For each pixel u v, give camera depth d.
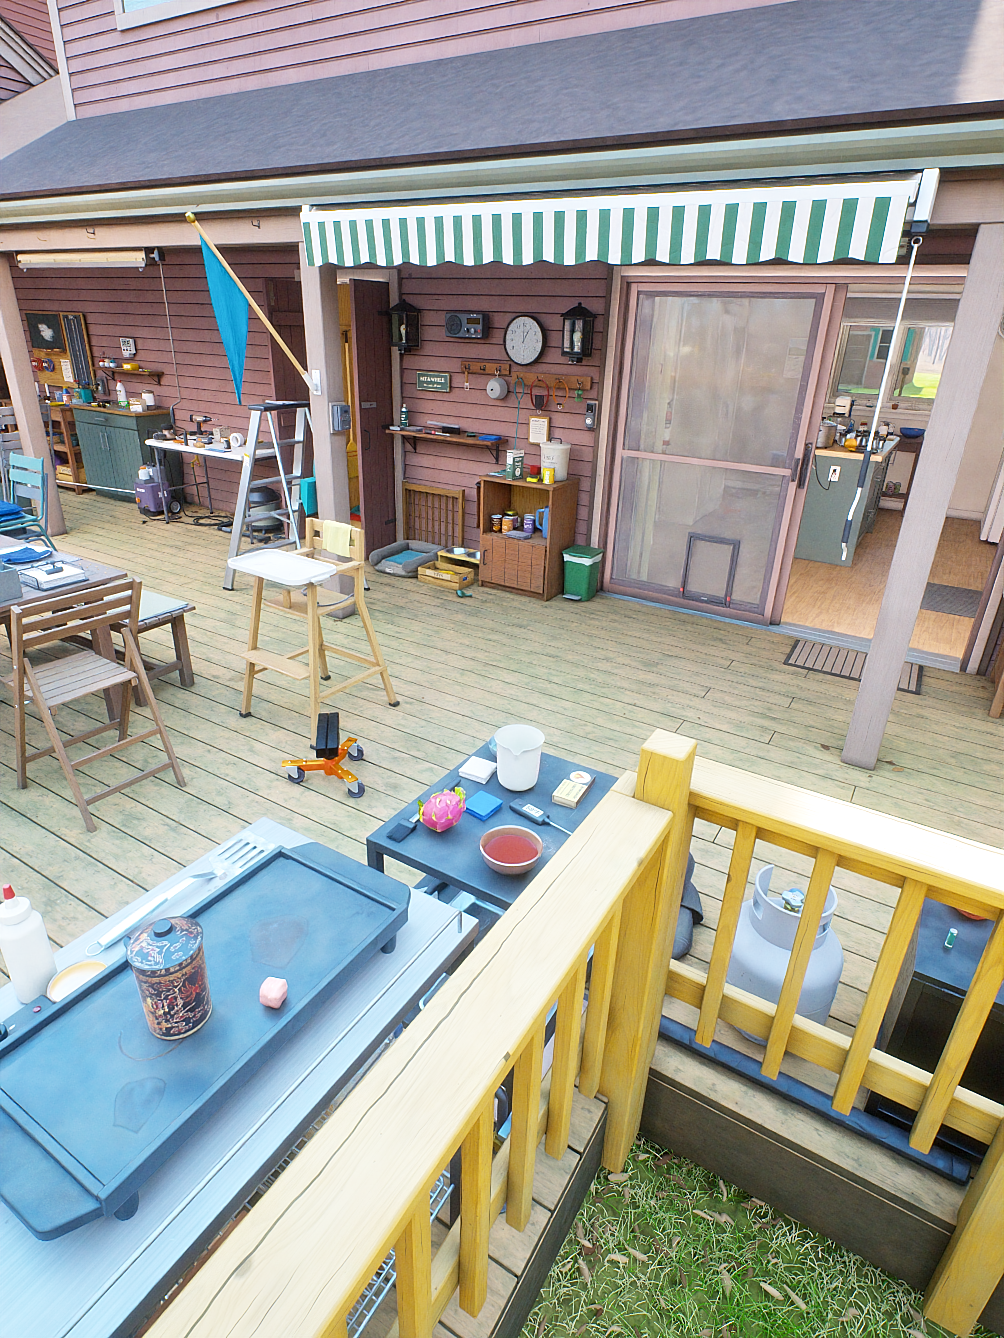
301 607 3.307
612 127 2.954
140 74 5.570
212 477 7.181
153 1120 0.823
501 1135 1.488
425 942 1.158
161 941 0.877
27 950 0.995
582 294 4.731
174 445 6.255
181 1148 0.861
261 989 0.955
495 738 1.643
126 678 2.875
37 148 5.660
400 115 3.806
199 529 6.613
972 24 2.740
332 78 4.741
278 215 3.932
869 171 2.494
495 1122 1.709
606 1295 1.785
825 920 1.847
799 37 3.105
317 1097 0.923
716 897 2.535
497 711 3.697
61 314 7.472
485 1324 1.434
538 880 1.267
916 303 7.521
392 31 4.476
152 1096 0.848
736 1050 1.940
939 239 3.721
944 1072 1.507
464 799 1.504
